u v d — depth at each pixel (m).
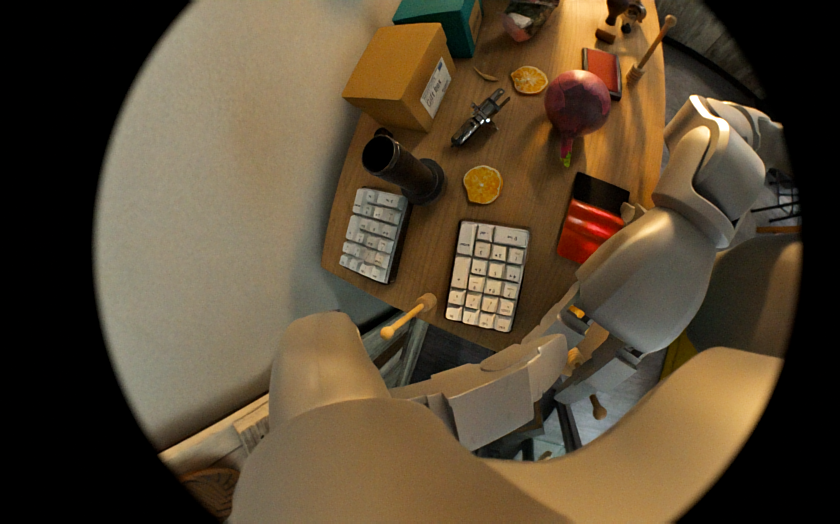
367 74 0.185
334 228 0.310
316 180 0.285
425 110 0.224
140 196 0.072
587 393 0.131
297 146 0.231
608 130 0.191
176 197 0.108
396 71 0.175
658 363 0.809
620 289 0.095
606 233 0.194
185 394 0.121
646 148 0.178
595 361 0.127
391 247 0.255
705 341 0.137
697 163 0.062
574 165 0.208
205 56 0.078
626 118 0.182
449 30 0.186
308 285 0.334
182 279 0.129
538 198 0.223
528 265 0.230
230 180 0.162
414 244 0.270
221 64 0.097
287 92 0.182
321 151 0.272
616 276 0.096
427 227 0.263
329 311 0.141
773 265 0.063
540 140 0.217
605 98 0.136
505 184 0.233
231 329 0.198
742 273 0.103
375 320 0.635
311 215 0.299
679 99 0.673
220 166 0.145
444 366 1.199
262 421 0.192
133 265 0.073
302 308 0.331
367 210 0.257
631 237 0.092
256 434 0.179
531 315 0.232
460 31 0.185
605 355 0.121
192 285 0.141
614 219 0.190
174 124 0.083
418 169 0.176
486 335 0.248
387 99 0.179
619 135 0.187
